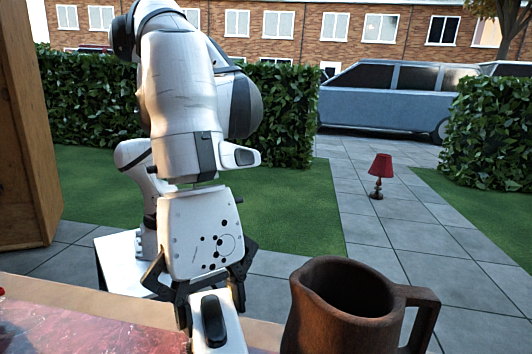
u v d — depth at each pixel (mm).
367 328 252
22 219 1486
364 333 254
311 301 274
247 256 397
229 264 365
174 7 575
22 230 1506
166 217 327
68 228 1791
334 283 356
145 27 528
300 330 291
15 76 1266
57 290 511
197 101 328
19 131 1323
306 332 284
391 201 2562
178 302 334
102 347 409
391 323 259
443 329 1210
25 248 1538
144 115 376
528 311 1344
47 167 1630
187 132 320
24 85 1365
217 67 498
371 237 1920
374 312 337
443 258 1730
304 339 286
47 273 1388
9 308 464
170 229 325
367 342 256
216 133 343
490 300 1400
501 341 1169
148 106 335
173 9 553
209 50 521
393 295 298
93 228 1810
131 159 816
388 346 267
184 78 320
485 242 1952
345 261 345
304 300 282
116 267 892
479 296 1423
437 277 1549
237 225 373
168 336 432
